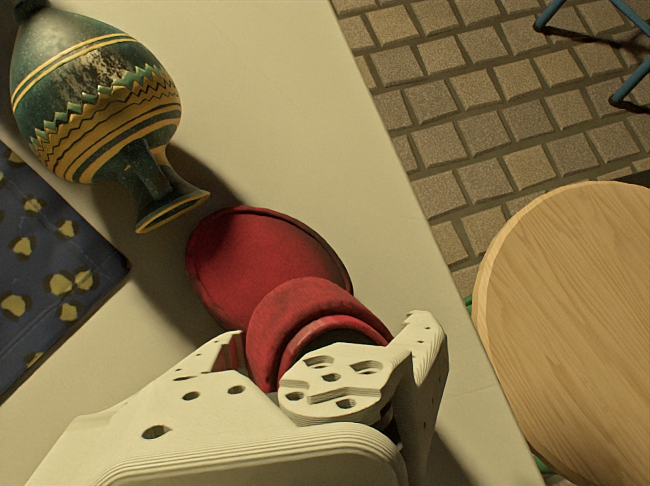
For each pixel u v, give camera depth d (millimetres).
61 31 172
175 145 223
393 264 217
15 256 201
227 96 232
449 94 1133
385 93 1119
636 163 1134
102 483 81
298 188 223
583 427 499
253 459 81
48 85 167
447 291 217
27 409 187
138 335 198
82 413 188
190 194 190
